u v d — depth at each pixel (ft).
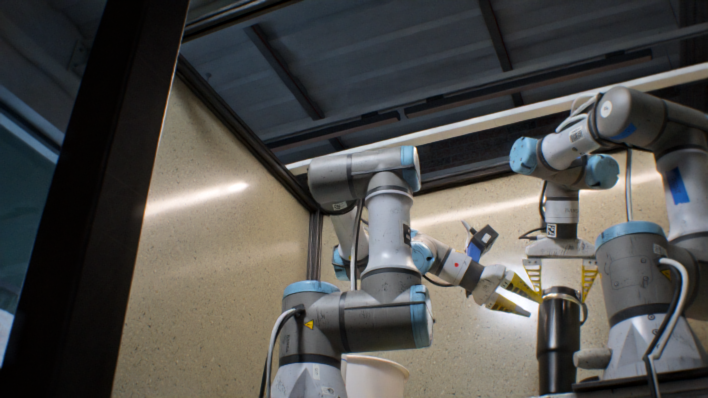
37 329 0.615
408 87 15.751
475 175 5.813
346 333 2.987
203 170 4.817
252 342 4.963
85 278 0.639
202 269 4.558
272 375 5.131
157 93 0.813
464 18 13.667
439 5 13.513
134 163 0.746
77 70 13.610
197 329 4.361
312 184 3.424
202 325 4.422
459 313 5.357
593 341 4.800
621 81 15.376
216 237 4.802
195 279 4.457
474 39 14.334
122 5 0.846
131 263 0.708
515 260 5.375
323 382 2.866
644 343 2.333
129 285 0.698
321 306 3.048
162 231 4.228
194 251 4.513
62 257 0.650
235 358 4.706
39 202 15.282
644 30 13.934
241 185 5.287
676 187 2.900
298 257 5.974
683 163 2.918
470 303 5.359
